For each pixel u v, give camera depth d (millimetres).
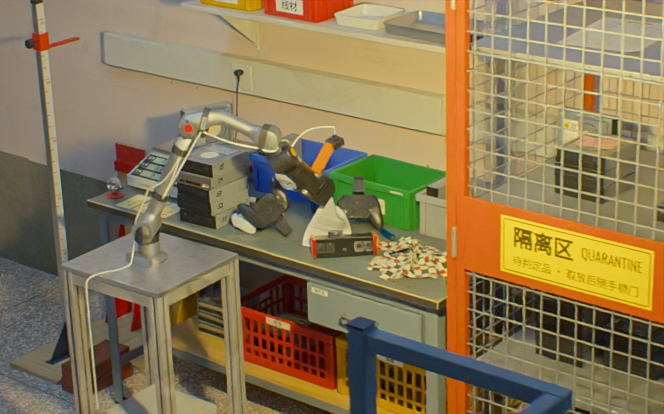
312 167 4432
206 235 4684
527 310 4821
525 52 3700
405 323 4285
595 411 3867
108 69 5756
